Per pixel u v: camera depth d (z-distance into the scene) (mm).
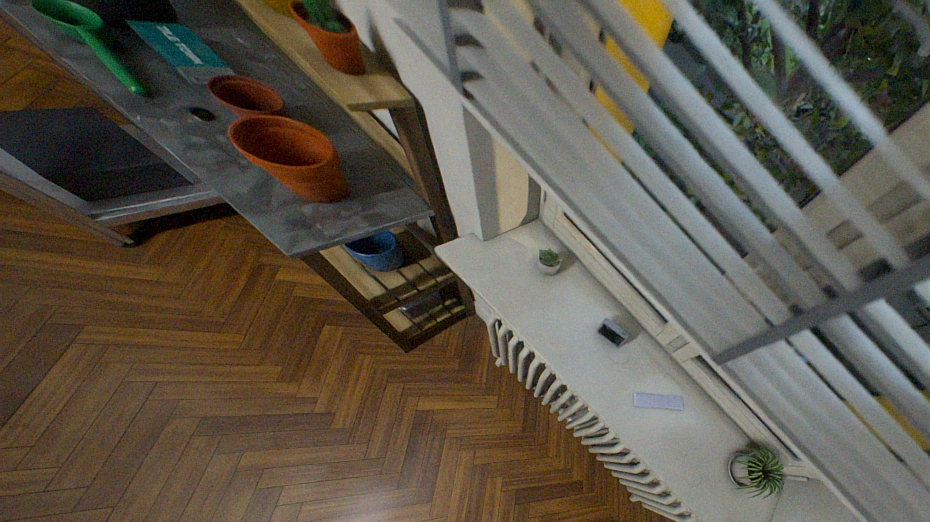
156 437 1059
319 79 582
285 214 733
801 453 501
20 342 1033
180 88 744
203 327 1196
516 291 942
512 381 1592
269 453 1143
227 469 1091
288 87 848
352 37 563
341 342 1348
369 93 607
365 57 634
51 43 683
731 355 450
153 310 1163
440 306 1451
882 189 435
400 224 849
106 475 999
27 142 1034
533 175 477
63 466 979
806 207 520
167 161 1227
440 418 1396
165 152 1235
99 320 1107
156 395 1091
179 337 1162
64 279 1113
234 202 701
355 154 857
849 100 219
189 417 1101
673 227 412
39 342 1045
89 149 1081
